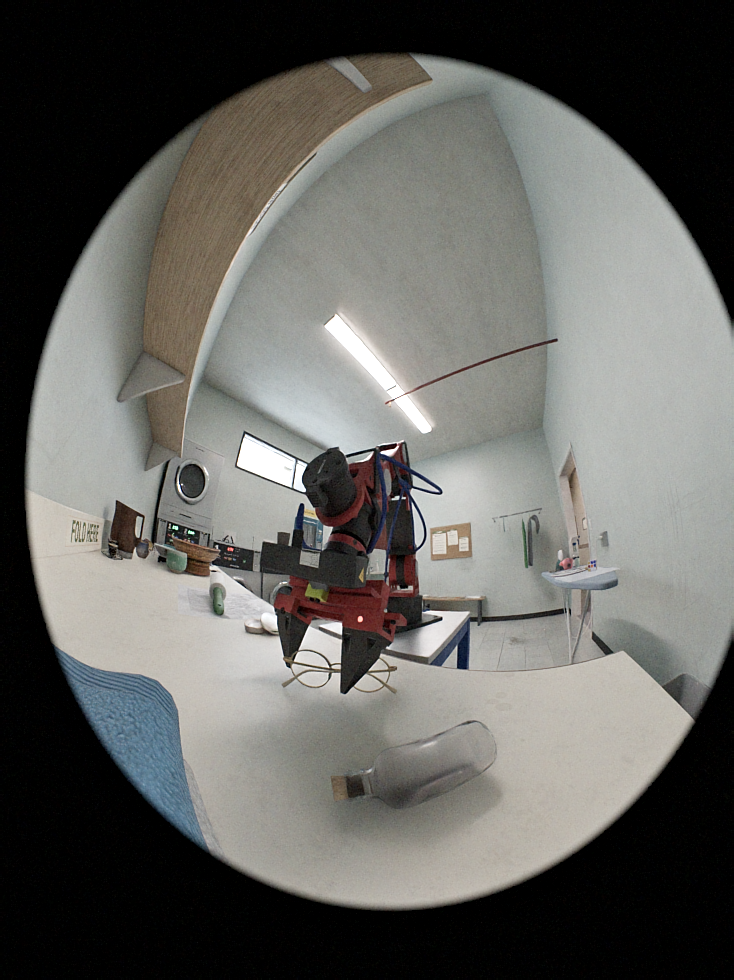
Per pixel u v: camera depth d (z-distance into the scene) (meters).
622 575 0.867
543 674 0.153
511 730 0.091
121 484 0.375
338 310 1.811
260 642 0.261
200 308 0.294
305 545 0.255
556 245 0.712
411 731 0.117
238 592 0.579
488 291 1.529
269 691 0.144
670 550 0.343
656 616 0.356
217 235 0.165
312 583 0.212
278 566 0.188
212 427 2.425
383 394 3.022
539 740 0.066
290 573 0.182
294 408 3.203
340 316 1.878
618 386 0.742
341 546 0.252
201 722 0.057
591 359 1.001
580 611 2.061
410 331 2.074
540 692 0.124
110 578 0.127
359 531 0.278
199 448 1.726
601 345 0.792
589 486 1.586
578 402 1.507
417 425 3.611
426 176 0.671
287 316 1.773
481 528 3.753
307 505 3.916
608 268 0.370
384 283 1.574
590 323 0.821
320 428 3.765
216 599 0.334
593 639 1.212
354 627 0.177
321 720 0.123
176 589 0.333
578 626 1.715
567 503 2.656
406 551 0.540
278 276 1.347
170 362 0.387
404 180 0.716
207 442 2.340
